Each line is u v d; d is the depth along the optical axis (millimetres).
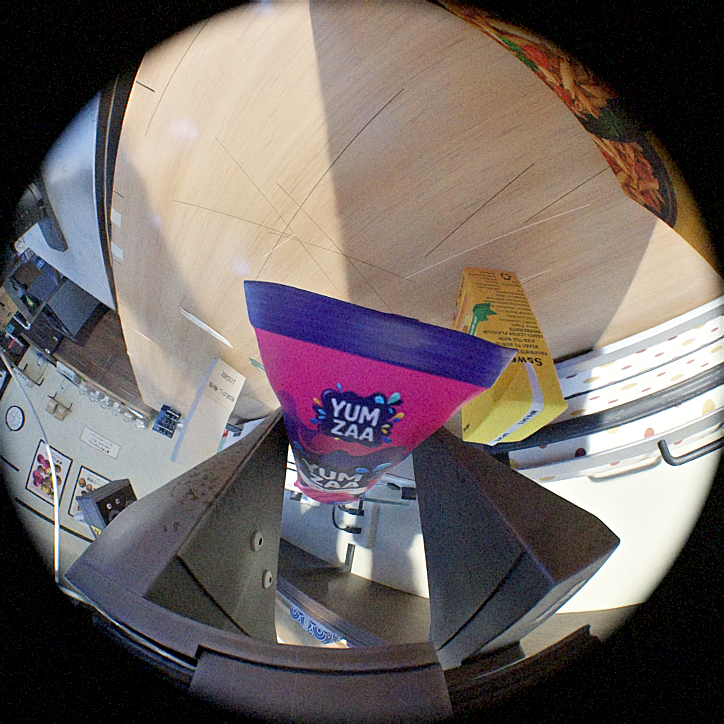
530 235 113
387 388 53
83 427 1465
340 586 332
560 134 59
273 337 52
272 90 67
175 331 273
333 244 149
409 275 161
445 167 96
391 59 52
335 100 73
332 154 99
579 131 52
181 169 101
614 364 159
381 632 178
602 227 88
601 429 156
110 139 90
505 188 96
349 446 63
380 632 178
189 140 85
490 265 140
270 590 52
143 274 186
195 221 137
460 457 55
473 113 68
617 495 187
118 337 1721
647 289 102
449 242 134
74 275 226
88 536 1058
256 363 304
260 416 523
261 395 405
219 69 51
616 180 61
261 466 61
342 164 103
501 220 112
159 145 83
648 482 155
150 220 133
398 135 86
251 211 132
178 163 97
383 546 429
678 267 71
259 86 64
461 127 75
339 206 126
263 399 420
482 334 111
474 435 118
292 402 59
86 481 1297
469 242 130
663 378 120
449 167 95
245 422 611
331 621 213
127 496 104
